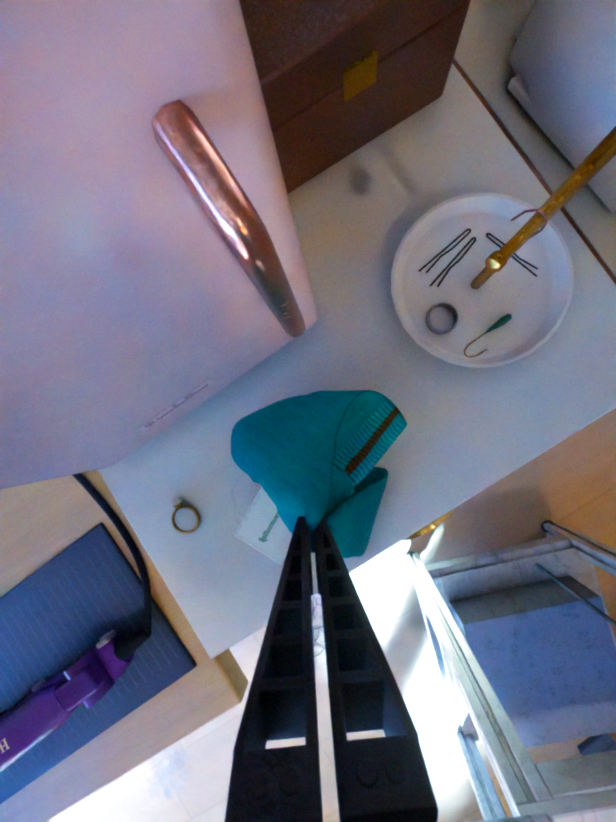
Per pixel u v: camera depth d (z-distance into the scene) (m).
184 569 0.258
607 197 0.268
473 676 0.533
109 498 0.306
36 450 0.151
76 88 0.052
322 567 0.133
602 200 0.273
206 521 0.258
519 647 0.757
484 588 0.862
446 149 0.249
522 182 0.244
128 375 0.141
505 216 0.239
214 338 0.159
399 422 0.200
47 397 0.120
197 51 0.057
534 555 0.859
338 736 0.080
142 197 0.075
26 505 0.312
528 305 0.237
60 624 0.303
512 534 1.002
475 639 0.765
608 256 0.276
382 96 0.220
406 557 0.988
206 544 0.257
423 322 0.242
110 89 0.055
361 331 0.251
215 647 0.255
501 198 0.232
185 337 0.142
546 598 0.782
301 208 0.257
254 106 0.073
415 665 1.017
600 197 0.273
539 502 0.998
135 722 0.300
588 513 0.986
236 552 0.255
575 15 0.229
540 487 0.998
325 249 0.255
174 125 0.062
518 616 0.758
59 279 0.081
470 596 0.864
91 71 0.052
